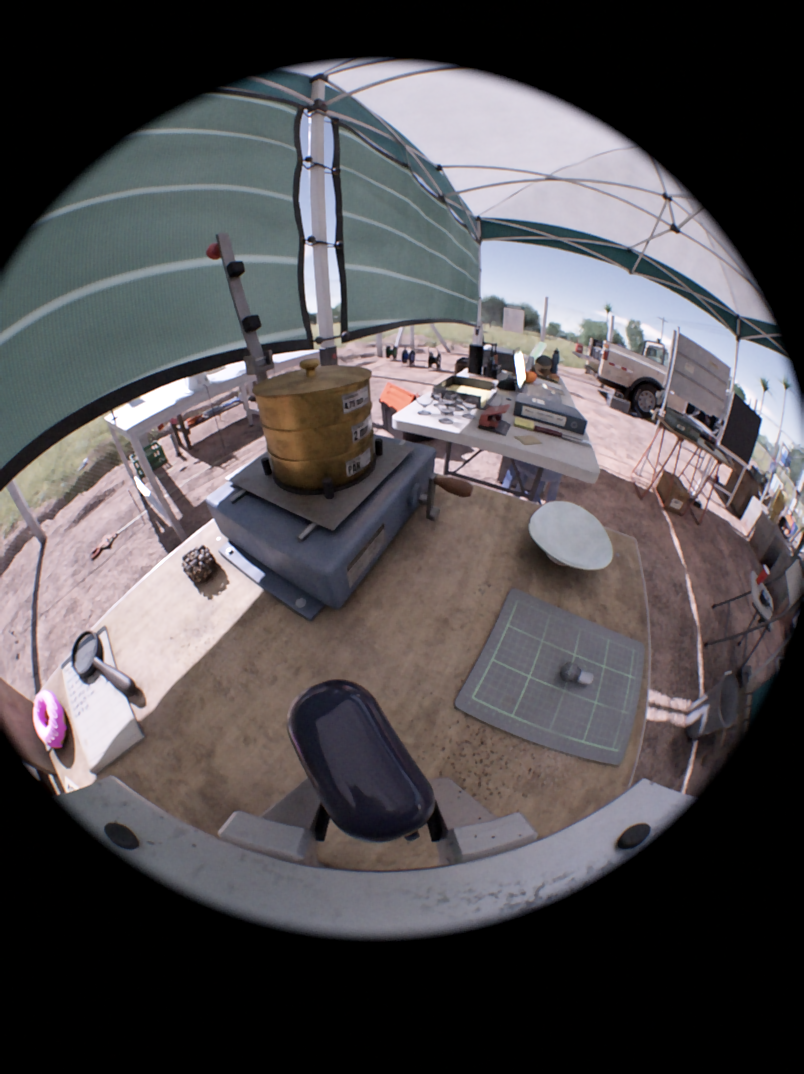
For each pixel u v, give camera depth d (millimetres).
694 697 355
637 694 156
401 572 358
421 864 72
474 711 204
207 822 85
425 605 315
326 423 287
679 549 1132
